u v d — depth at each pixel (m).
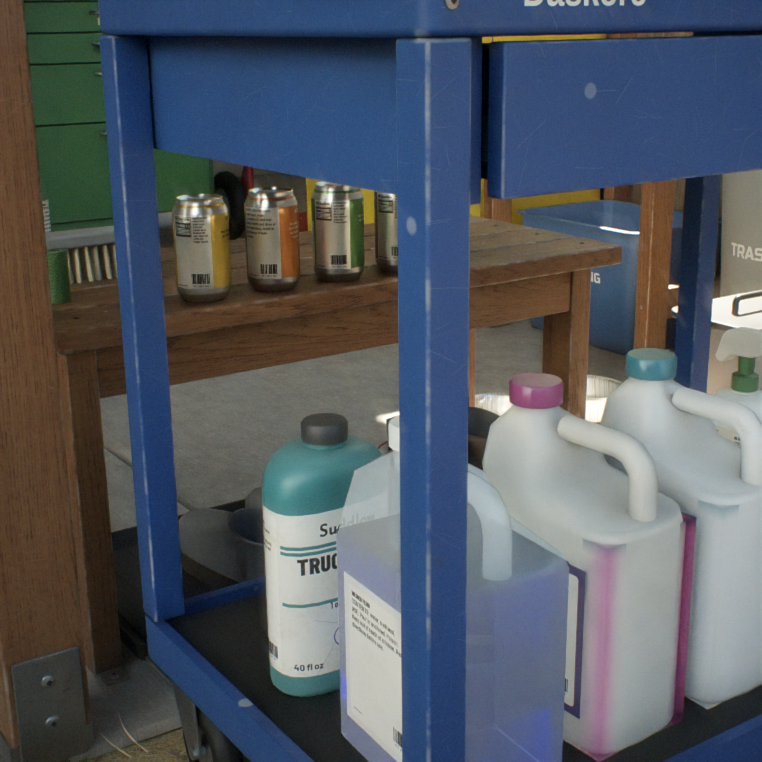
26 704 1.273
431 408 0.739
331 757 1.007
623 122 0.773
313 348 1.554
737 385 1.392
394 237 1.563
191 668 1.145
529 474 1.010
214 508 1.916
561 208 3.124
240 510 1.679
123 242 1.105
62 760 1.323
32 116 1.136
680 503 1.045
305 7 0.773
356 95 0.806
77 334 1.320
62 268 1.426
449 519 0.769
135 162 1.083
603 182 0.776
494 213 3.029
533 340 2.994
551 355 1.845
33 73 3.595
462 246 0.723
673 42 0.782
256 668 1.147
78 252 1.543
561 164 0.752
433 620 0.782
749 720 1.030
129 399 1.162
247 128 0.942
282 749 1.002
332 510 1.052
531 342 2.975
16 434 1.200
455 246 0.720
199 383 2.675
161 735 1.389
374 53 0.780
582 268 1.723
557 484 1.007
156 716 1.396
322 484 1.036
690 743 1.019
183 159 3.929
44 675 1.277
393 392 2.593
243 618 1.243
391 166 0.786
